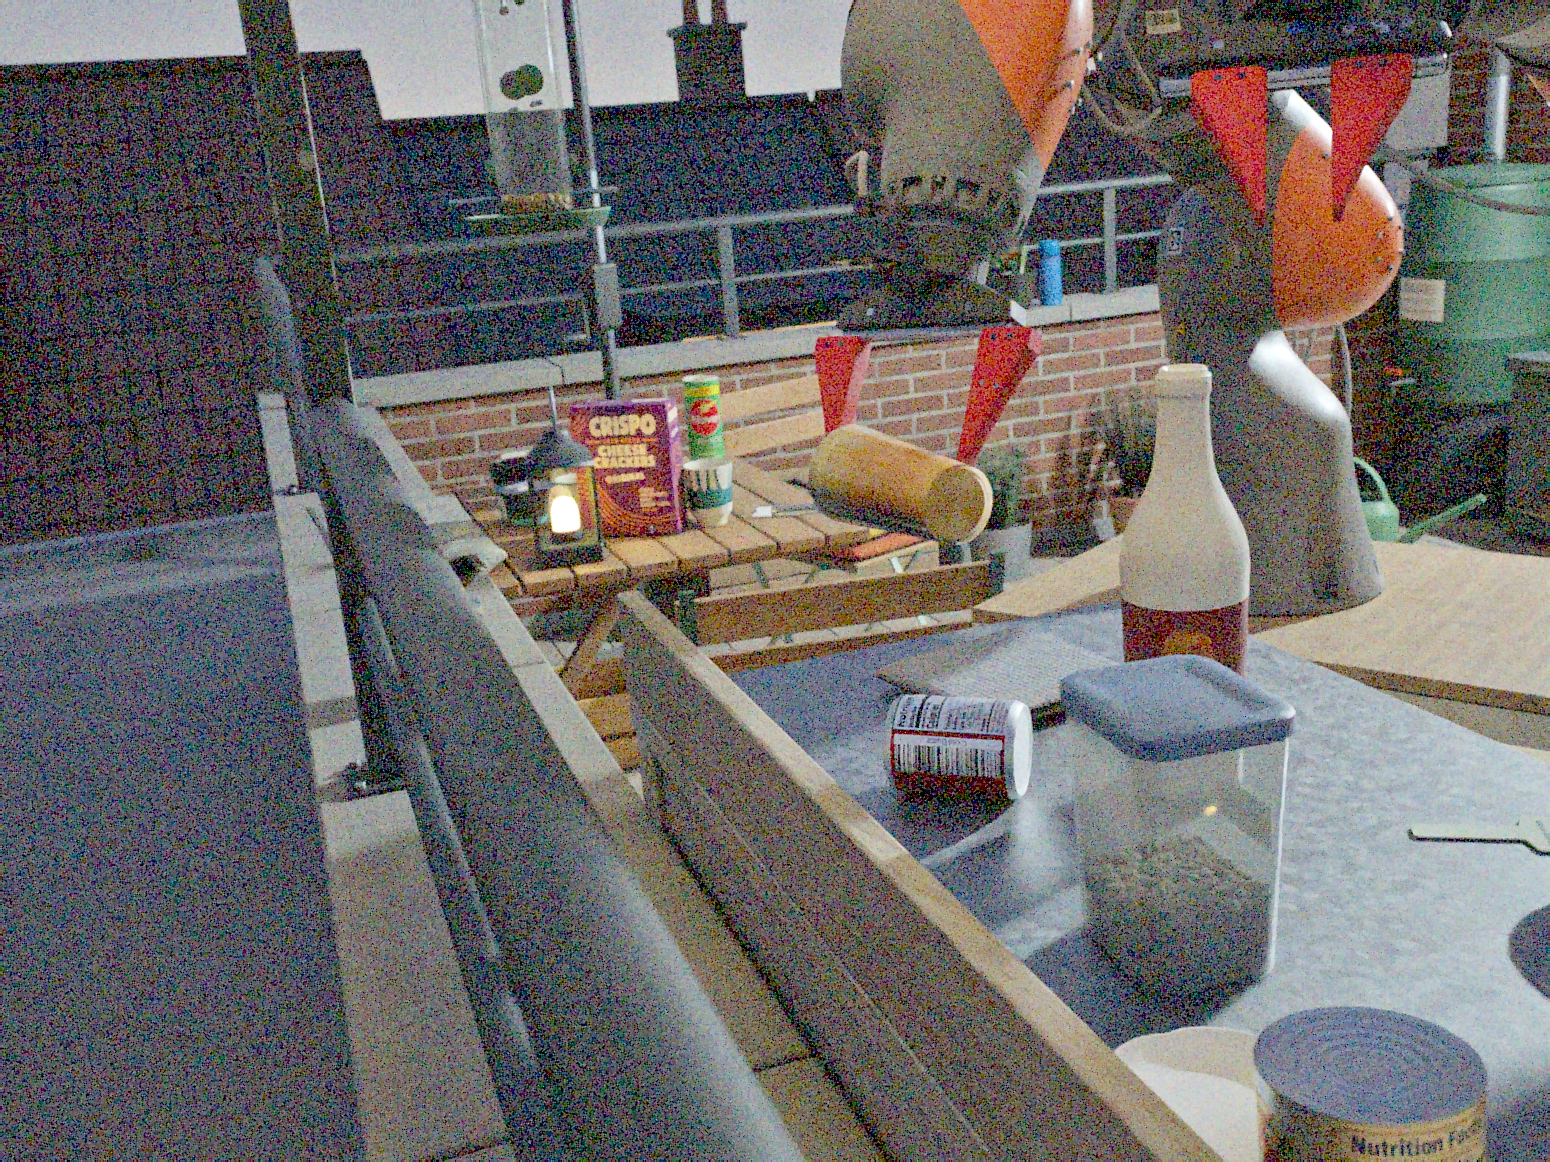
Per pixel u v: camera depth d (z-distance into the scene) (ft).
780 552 7.664
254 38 4.008
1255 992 2.568
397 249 13.741
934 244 3.159
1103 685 2.678
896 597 6.182
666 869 3.904
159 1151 7.208
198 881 9.981
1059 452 15.962
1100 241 16.145
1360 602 5.078
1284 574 5.023
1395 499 16.751
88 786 11.763
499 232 4.262
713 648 13.275
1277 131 4.577
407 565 2.363
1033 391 15.688
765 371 14.650
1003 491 14.766
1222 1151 2.149
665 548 7.760
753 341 14.656
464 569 6.947
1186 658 2.750
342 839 4.243
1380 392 17.177
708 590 13.903
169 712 13.295
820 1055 3.108
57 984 8.824
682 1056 1.014
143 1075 7.838
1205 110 2.457
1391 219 4.731
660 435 7.763
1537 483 14.719
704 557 7.521
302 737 12.428
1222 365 5.087
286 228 4.141
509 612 6.293
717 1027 1.086
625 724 11.111
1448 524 15.899
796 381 11.567
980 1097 2.223
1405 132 18.029
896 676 4.034
